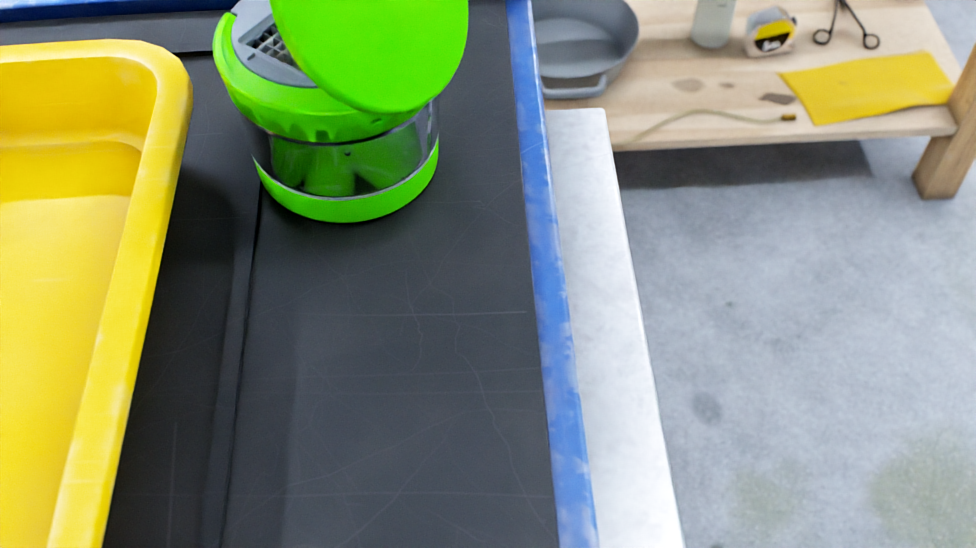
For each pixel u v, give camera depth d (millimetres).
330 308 365
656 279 1553
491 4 481
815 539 1276
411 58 334
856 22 1675
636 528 338
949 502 1302
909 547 1265
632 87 1582
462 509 313
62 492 277
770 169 1701
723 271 1560
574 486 322
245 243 382
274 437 331
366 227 390
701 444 1367
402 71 332
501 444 327
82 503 275
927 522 1286
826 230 1610
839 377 1431
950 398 1404
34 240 386
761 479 1331
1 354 352
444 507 314
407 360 350
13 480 320
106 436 288
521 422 333
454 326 359
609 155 453
